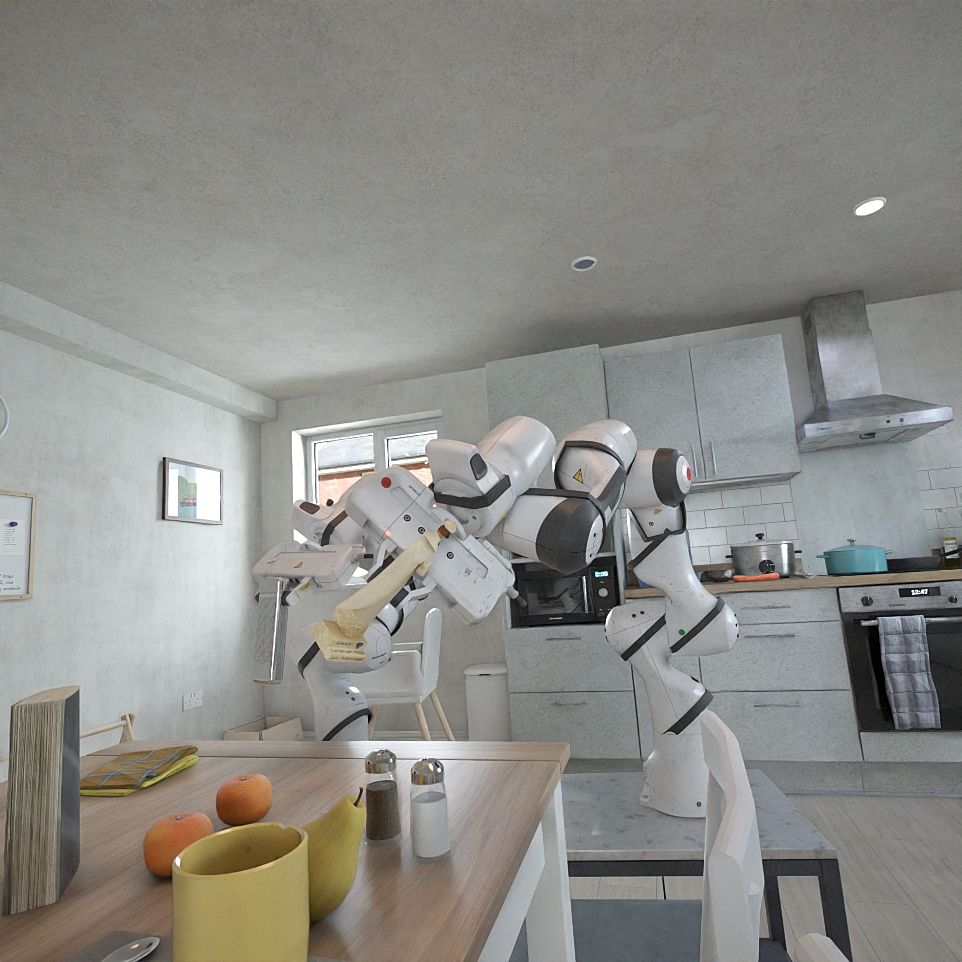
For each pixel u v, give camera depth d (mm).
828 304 3132
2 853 665
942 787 2498
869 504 3169
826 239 2588
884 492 3157
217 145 1806
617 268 2713
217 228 2213
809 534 3228
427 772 588
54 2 1346
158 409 3383
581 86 1680
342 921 483
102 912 523
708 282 2910
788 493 3286
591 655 2883
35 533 2616
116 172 1890
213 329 3047
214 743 1097
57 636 2678
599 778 1358
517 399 3150
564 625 3036
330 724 1247
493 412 3177
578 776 1381
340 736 1243
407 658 2507
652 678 1186
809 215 2396
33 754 555
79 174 1887
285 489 4153
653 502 1097
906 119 1898
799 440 2983
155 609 3213
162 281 2555
